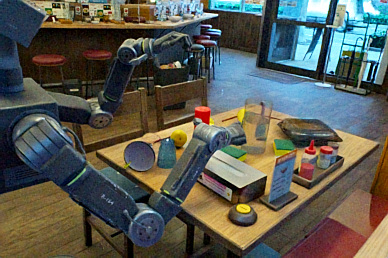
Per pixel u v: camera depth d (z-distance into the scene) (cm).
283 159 93.5
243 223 86.9
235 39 839.4
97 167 252.0
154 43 103.7
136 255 170.3
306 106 425.5
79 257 167.0
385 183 159.0
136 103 169.1
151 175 109.3
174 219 198.9
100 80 403.5
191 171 86.4
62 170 70.7
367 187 245.5
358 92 496.9
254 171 101.5
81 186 74.1
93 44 398.3
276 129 153.8
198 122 98.0
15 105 74.6
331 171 116.6
